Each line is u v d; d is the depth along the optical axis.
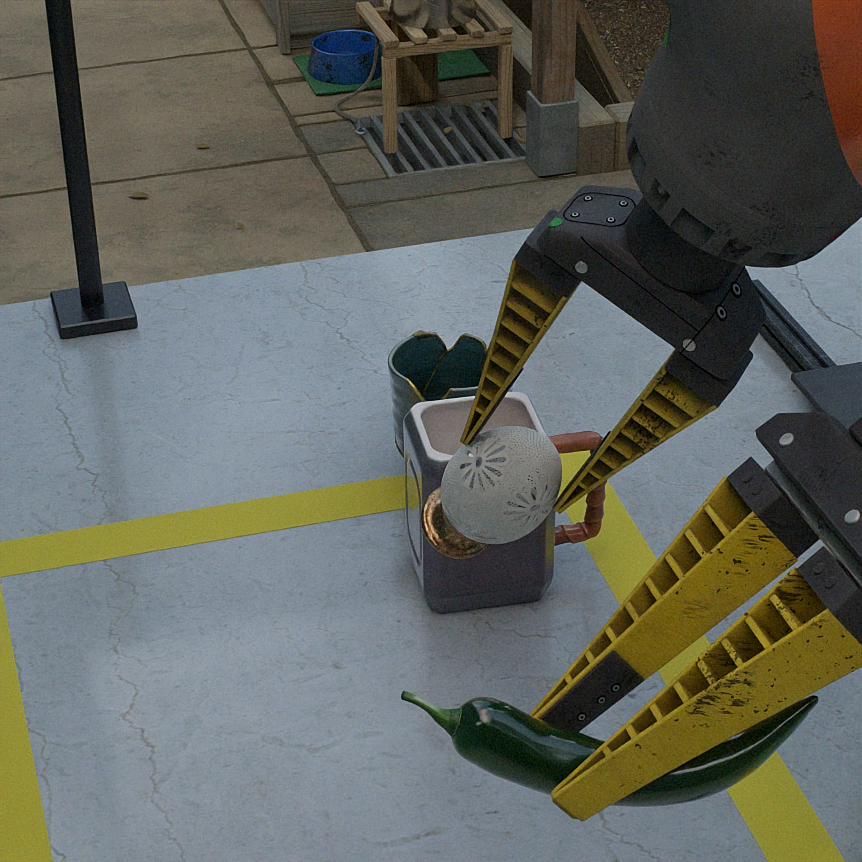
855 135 0.684
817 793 1.056
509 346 0.874
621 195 0.829
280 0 4.245
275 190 3.738
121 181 3.788
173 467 1.332
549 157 3.748
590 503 1.203
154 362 1.451
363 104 4.082
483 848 1.024
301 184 3.758
